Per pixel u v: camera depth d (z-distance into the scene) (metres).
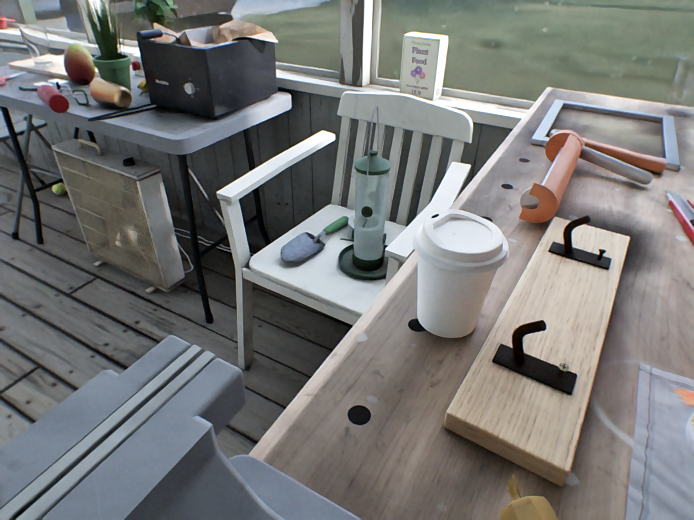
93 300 1.822
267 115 1.512
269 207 1.992
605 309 0.444
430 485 0.318
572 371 0.379
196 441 0.204
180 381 0.231
